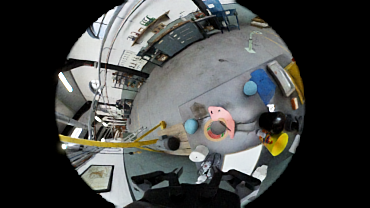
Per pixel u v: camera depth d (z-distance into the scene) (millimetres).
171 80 1420
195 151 210
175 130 683
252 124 104
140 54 954
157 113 1602
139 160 673
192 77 1075
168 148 494
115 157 407
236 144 153
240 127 139
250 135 116
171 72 1475
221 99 238
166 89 1484
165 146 513
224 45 567
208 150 227
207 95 282
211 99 268
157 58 1696
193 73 1068
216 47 713
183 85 1182
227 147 178
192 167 463
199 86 978
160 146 559
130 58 1265
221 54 682
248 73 133
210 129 253
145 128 1938
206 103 282
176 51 1345
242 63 446
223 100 232
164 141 555
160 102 1567
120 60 1043
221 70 736
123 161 414
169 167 531
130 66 1603
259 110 104
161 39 784
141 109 2475
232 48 468
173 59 1549
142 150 1444
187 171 391
